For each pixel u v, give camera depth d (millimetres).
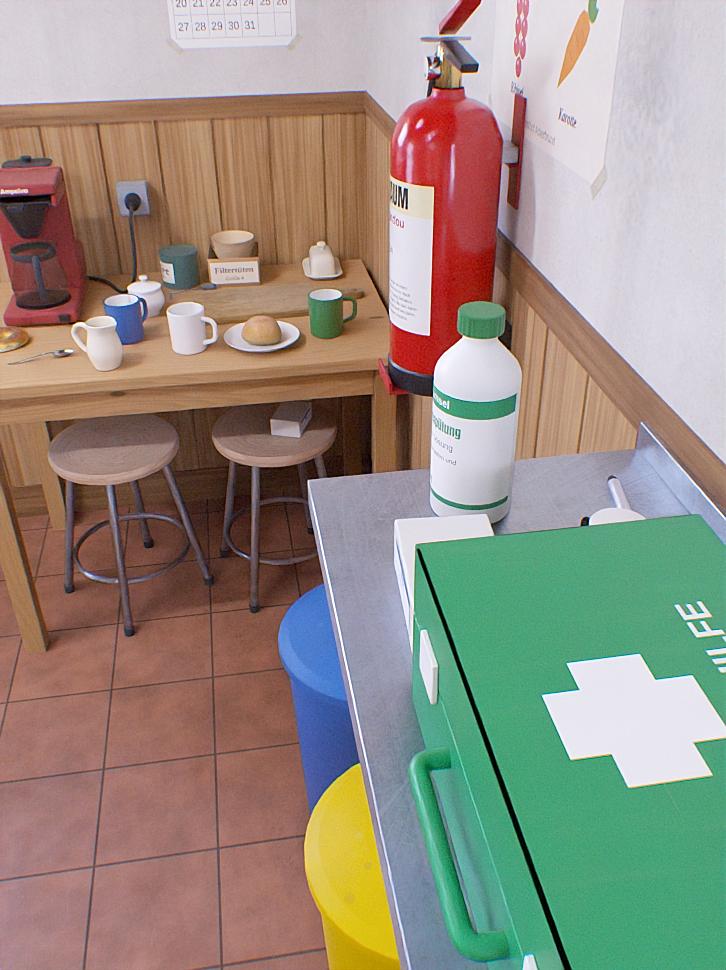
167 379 1911
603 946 337
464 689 452
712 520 765
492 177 1154
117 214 2364
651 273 858
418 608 559
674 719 430
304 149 2355
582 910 349
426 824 467
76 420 2653
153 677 2203
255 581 2362
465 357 722
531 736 423
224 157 2333
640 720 430
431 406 1888
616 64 887
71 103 2203
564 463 877
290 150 2350
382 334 2071
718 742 418
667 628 484
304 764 1699
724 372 747
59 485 2645
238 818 1860
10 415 1943
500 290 1335
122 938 1646
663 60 797
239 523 2749
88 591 2482
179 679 2196
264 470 2841
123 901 1707
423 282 1207
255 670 2220
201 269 2477
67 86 2187
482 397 720
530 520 797
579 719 430
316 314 2021
